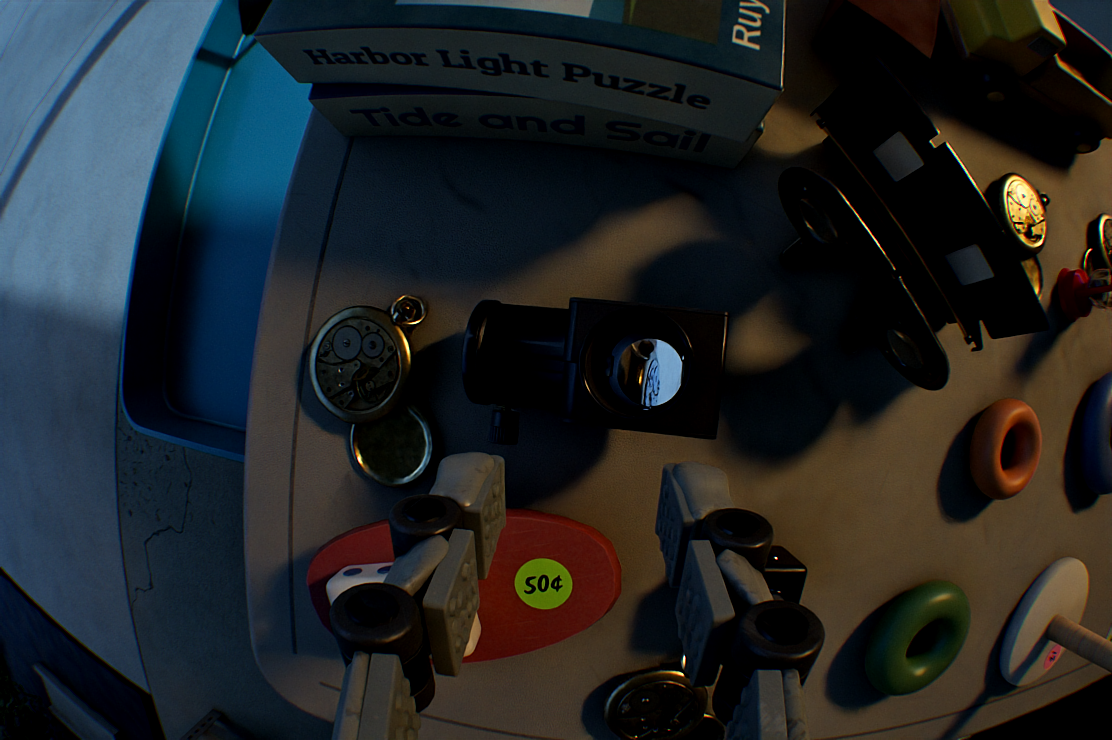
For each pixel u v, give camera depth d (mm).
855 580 226
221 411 720
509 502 227
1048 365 226
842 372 227
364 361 216
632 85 160
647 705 213
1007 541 225
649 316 150
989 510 226
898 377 227
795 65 229
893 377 227
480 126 215
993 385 227
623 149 226
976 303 196
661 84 155
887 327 188
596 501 227
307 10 140
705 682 70
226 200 725
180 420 701
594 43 140
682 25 139
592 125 205
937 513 226
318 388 217
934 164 170
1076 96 177
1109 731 866
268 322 229
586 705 225
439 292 229
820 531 226
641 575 226
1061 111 204
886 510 226
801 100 229
